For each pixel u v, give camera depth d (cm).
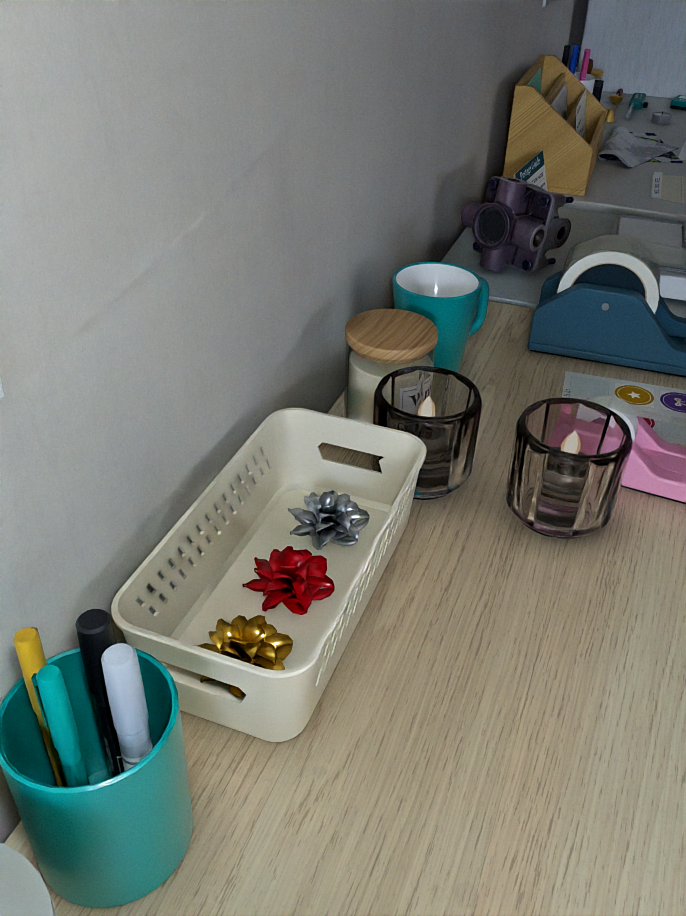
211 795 47.3
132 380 49.7
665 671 55.4
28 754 42.2
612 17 182.0
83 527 48.4
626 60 186.2
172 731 38.7
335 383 86.6
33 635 36.6
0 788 46.7
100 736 46.2
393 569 62.7
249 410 67.2
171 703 41.3
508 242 104.3
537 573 62.7
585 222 124.2
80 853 38.8
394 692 53.5
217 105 51.6
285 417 66.5
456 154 113.2
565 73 145.5
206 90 50.0
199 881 43.3
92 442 47.3
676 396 84.0
